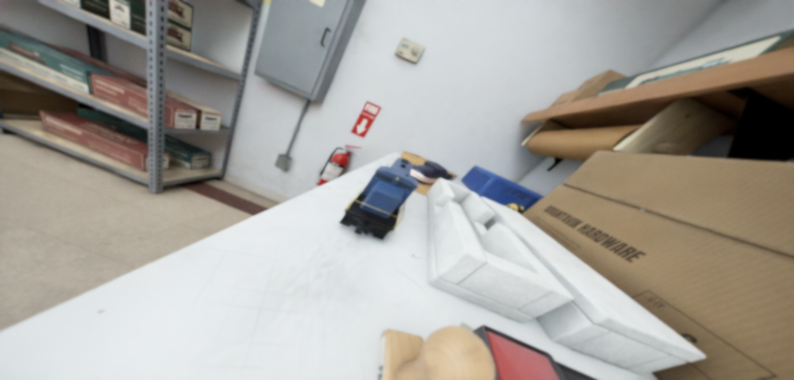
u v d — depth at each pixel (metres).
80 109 1.277
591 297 0.216
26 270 0.673
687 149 0.510
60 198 0.939
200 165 1.446
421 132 1.228
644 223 0.339
